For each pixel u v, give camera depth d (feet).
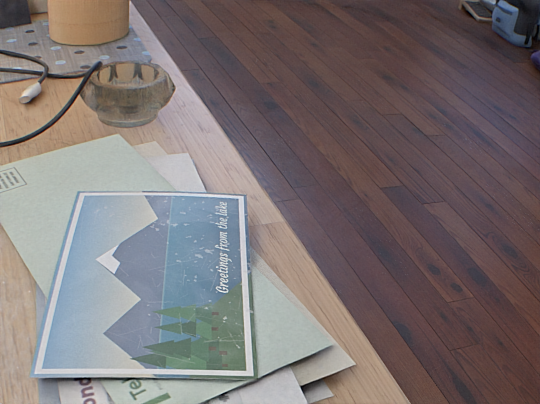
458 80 8.712
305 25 9.405
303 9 9.971
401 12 10.630
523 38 10.220
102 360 0.993
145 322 1.058
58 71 1.760
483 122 7.849
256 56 8.270
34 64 1.783
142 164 1.386
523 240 6.147
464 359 4.923
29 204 1.237
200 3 9.629
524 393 4.784
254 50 8.413
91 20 1.854
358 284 5.315
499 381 4.825
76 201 1.256
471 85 8.664
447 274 5.586
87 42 1.903
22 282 1.157
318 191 6.158
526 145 7.611
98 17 1.857
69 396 0.959
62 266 1.122
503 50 10.071
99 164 1.362
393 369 4.744
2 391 0.989
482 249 5.926
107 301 1.077
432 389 4.671
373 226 5.896
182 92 1.751
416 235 5.905
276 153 6.538
